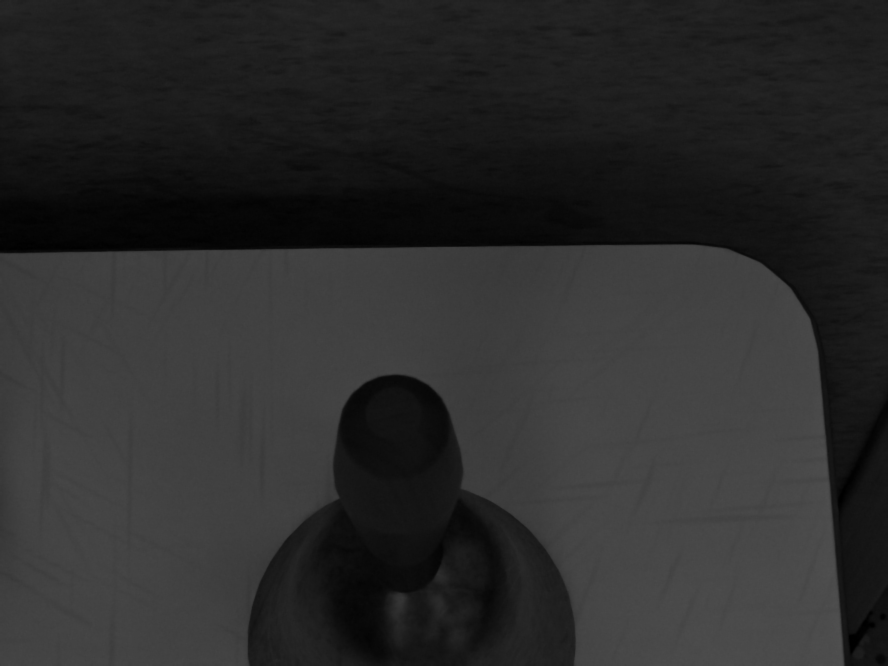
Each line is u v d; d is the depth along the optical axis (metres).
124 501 0.608
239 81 0.652
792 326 0.629
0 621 0.593
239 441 0.615
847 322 0.825
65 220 0.738
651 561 0.598
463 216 0.739
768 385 0.621
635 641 0.588
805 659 0.585
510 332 0.629
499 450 0.613
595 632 0.589
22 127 0.676
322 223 0.743
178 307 0.634
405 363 0.625
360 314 0.632
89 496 0.609
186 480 0.610
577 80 0.653
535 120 0.676
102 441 0.616
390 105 0.667
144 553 0.601
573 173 0.710
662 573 0.597
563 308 0.632
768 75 0.650
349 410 0.435
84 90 0.655
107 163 0.700
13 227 0.743
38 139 0.684
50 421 0.619
